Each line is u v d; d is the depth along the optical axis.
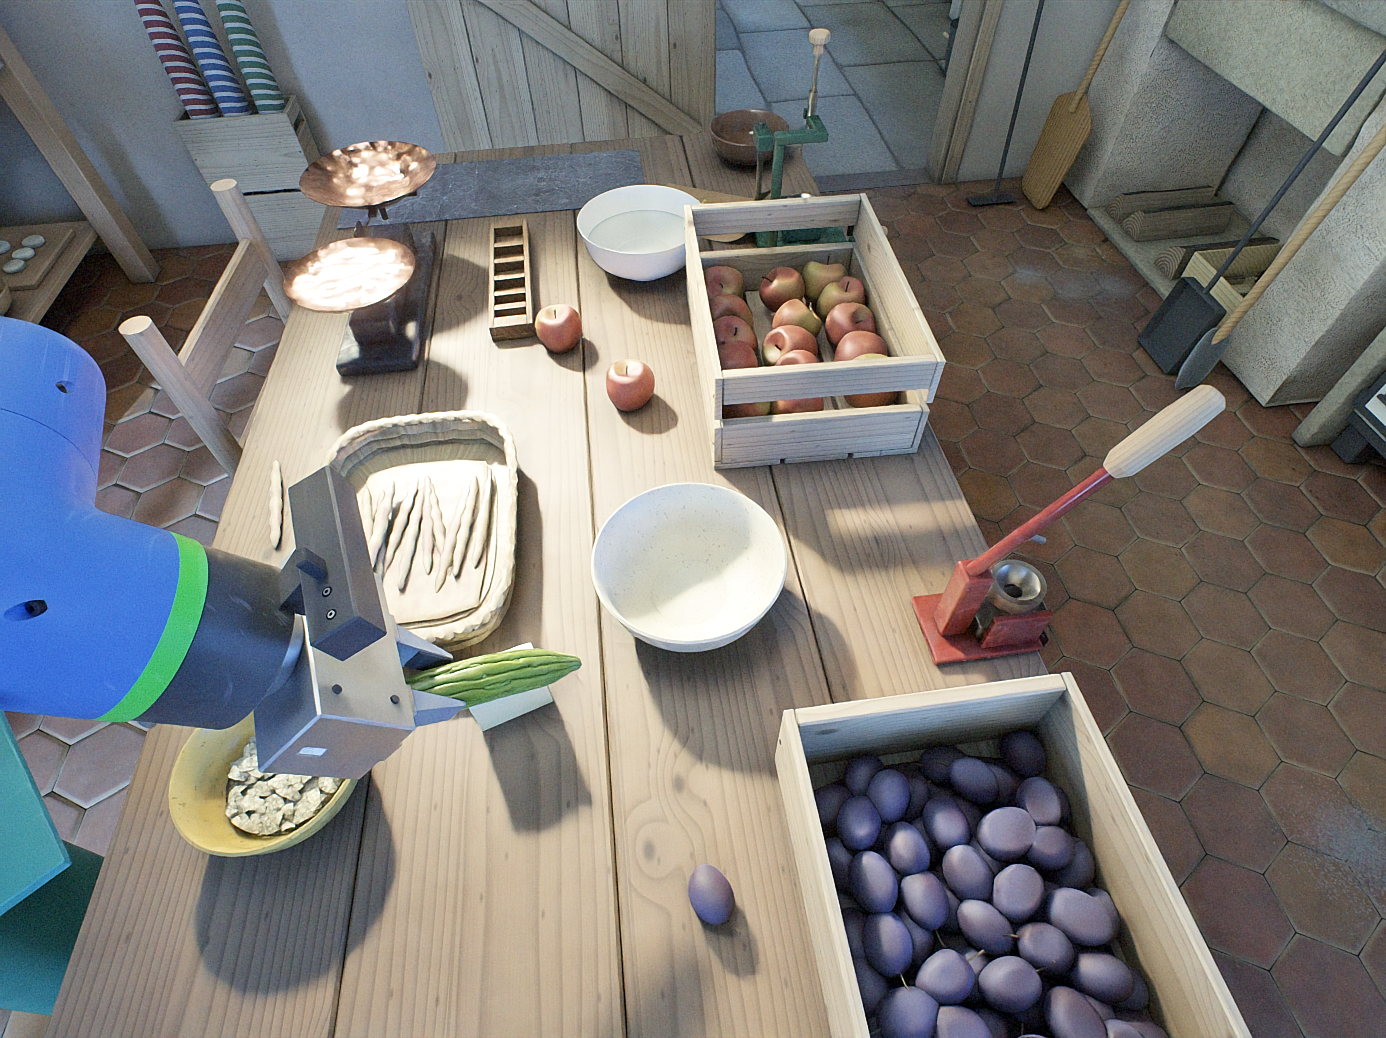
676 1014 0.576
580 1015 0.576
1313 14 1.799
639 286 1.179
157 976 0.597
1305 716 1.507
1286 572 1.725
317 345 1.098
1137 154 2.584
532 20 2.143
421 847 0.655
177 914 0.625
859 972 0.551
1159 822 1.382
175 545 0.395
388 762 0.703
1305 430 1.944
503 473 0.922
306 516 0.439
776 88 3.432
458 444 0.954
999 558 0.673
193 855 0.654
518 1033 0.569
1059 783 0.655
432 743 0.714
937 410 2.080
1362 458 1.915
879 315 1.014
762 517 0.790
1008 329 2.300
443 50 2.164
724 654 0.770
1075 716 0.617
